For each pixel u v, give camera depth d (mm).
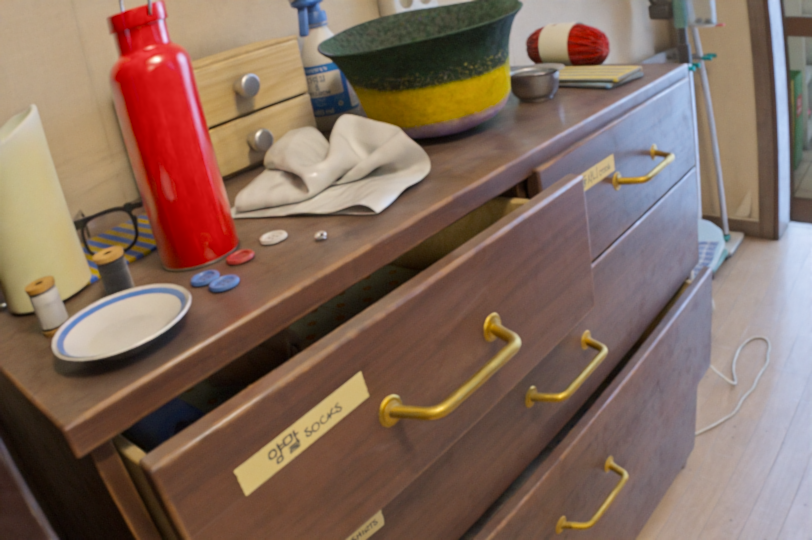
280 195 681
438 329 529
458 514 688
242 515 410
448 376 547
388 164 723
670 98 965
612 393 880
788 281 1929
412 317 505
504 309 593
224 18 940
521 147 728
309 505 452
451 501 675
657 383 997
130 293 515
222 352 461
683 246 1072
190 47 908
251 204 685
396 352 497
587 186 792
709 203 2324
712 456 1358
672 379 1049
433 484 647
